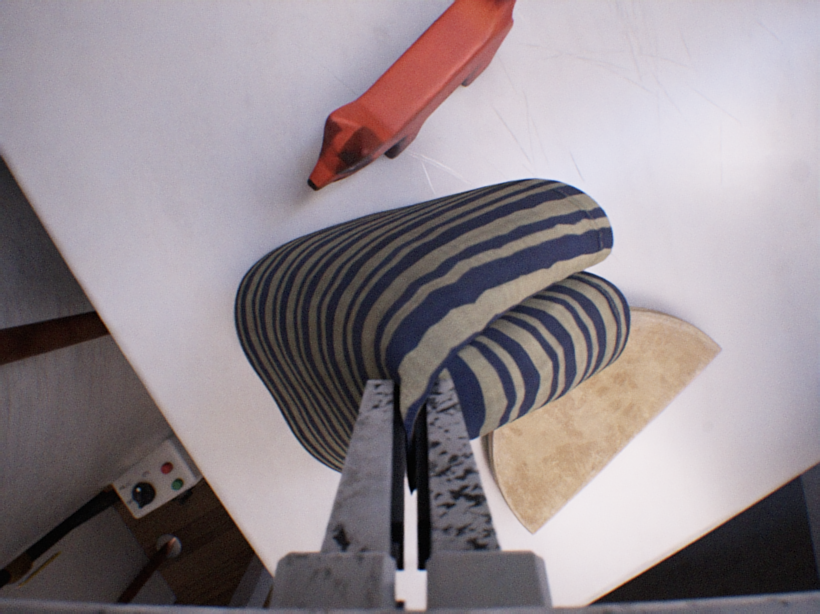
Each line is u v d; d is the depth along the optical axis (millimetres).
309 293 183
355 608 75
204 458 356
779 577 1051
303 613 60
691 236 344
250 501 358
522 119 339
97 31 335
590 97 338
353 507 92
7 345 372
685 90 337
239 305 240
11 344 376
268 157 341
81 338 465
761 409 352
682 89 337
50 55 336
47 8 334
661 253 345
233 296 348
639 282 346
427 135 340
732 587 1052
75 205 343
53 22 335
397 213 224
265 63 337
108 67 337
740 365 350
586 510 358
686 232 344
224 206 343
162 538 1375
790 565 1049
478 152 341
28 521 523
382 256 165
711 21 334
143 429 747
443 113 339
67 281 549
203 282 347
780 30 334
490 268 148
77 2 334
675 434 354
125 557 1316
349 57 336
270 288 216
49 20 335
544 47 336
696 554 1047
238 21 335
